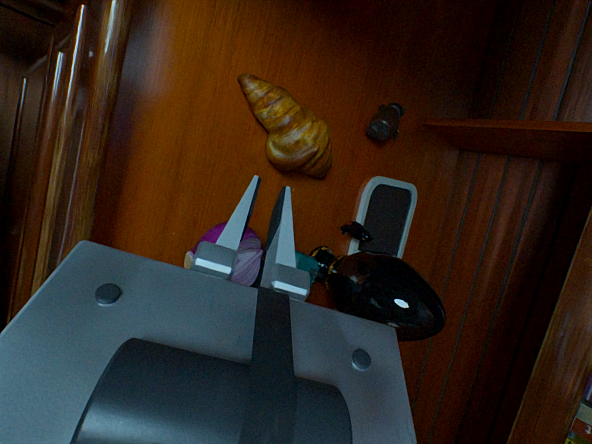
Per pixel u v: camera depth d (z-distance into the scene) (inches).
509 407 26.29
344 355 4.08
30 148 19.99
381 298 13.90
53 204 11.53
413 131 22.11
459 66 24.01
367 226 21.05
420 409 31.00
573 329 15.99
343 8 15.42
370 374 4.01
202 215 13.28
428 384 30.40
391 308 13.69
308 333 4.13
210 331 3.69
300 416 2.85
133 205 11.42
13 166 29.12
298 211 16.82
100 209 10.77
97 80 8.61
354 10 15.90
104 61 8.57
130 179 11.15
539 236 24.51
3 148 33.92
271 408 2.77
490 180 26.37
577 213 23.08
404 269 14.56
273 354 3.32
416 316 13.44
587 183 22.67
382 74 18.49
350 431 2.91
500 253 26.17
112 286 3.60
